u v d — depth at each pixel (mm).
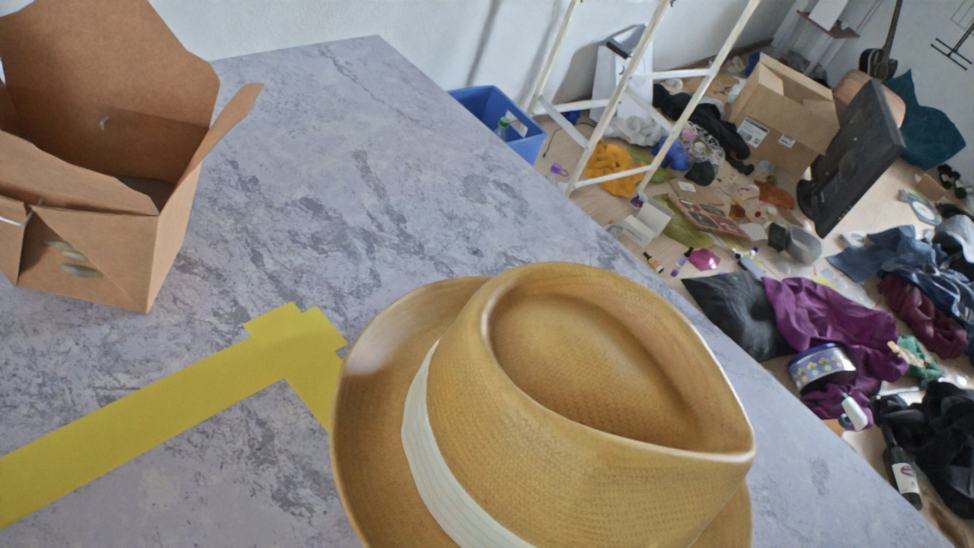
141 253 310
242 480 312
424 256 468
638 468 267
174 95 329
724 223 2333
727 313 1891
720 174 2670
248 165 473
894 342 2058
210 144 277
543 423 265
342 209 474
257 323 379
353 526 299
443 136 587
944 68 3701
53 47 305
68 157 348
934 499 1731
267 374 358
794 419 480
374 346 382
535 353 304
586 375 300
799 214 2672
